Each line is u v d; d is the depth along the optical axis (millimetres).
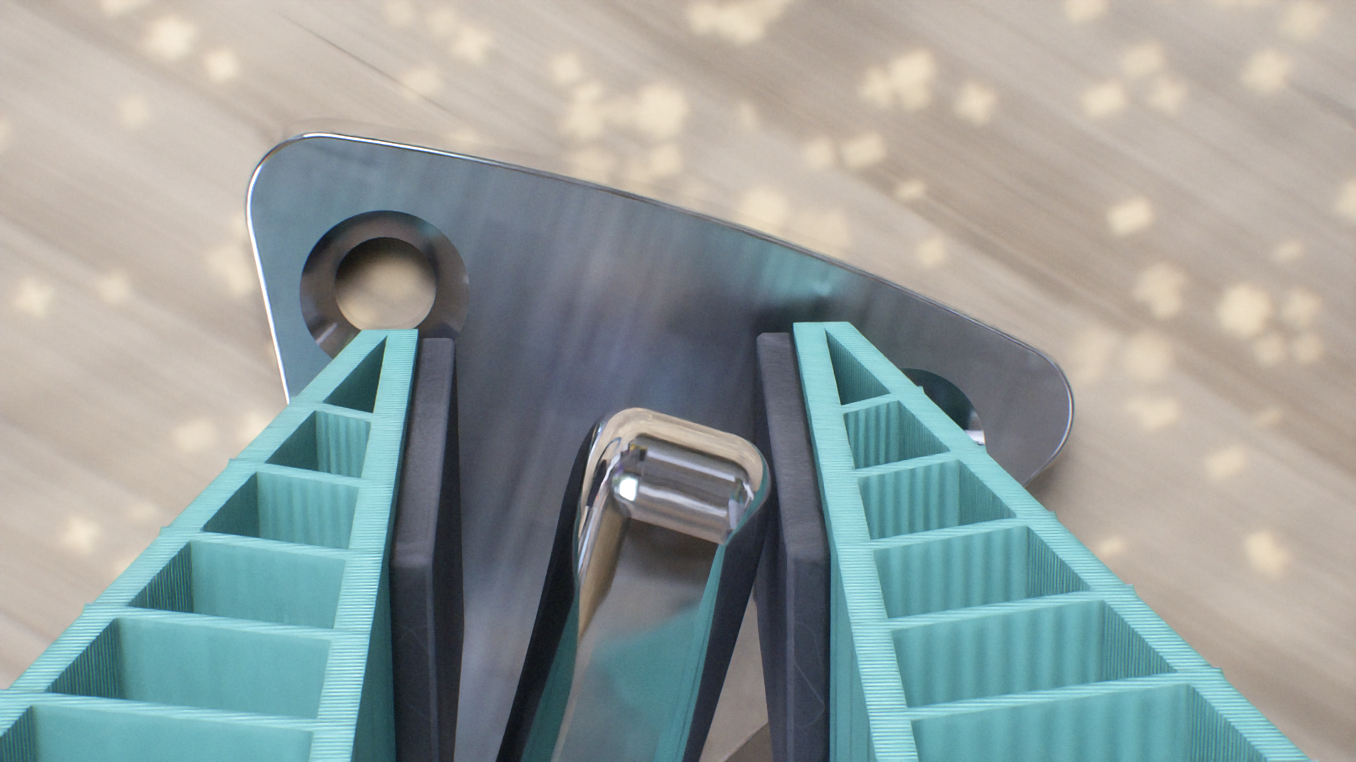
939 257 202
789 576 165
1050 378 199
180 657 153
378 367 192
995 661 153
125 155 198
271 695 152
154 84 197
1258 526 207
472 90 199
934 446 176
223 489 169
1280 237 203
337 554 160
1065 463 205
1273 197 202
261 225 195
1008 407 200
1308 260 203
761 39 199
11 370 201
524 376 198
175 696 154
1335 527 207
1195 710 145
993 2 199
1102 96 200
